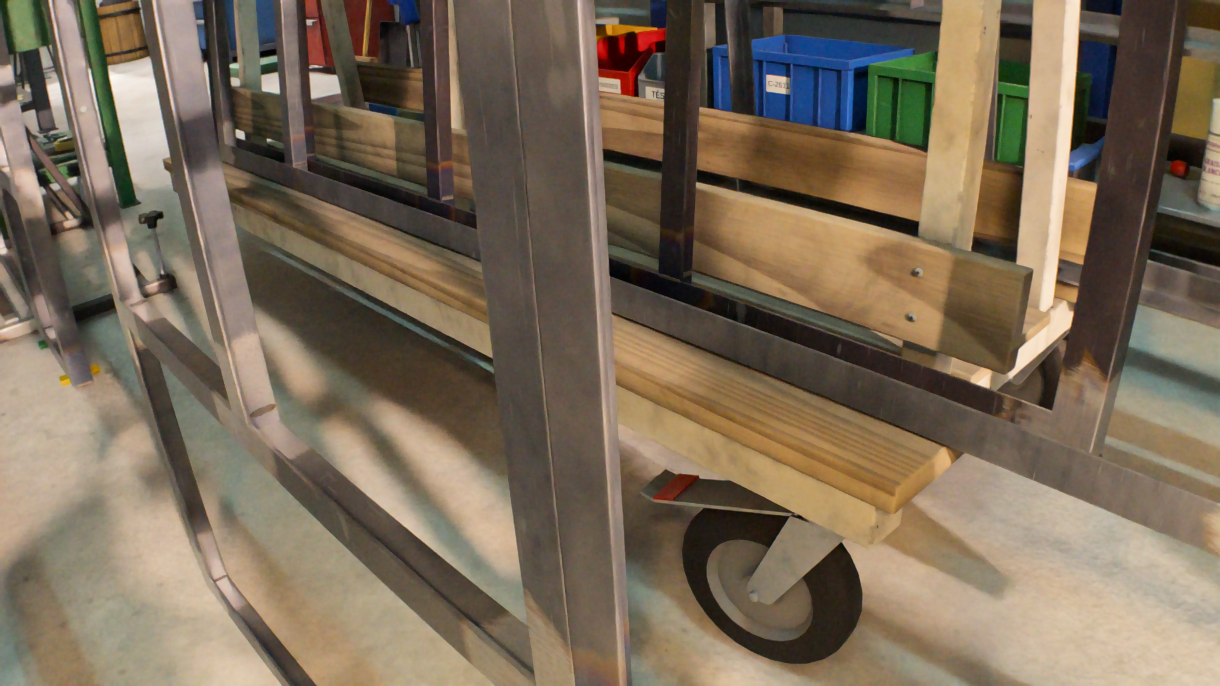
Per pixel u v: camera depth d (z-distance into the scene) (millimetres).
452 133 1298
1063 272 1055
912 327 823
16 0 2322
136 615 1029
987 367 775
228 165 1794
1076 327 665
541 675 397
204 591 1070
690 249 996
